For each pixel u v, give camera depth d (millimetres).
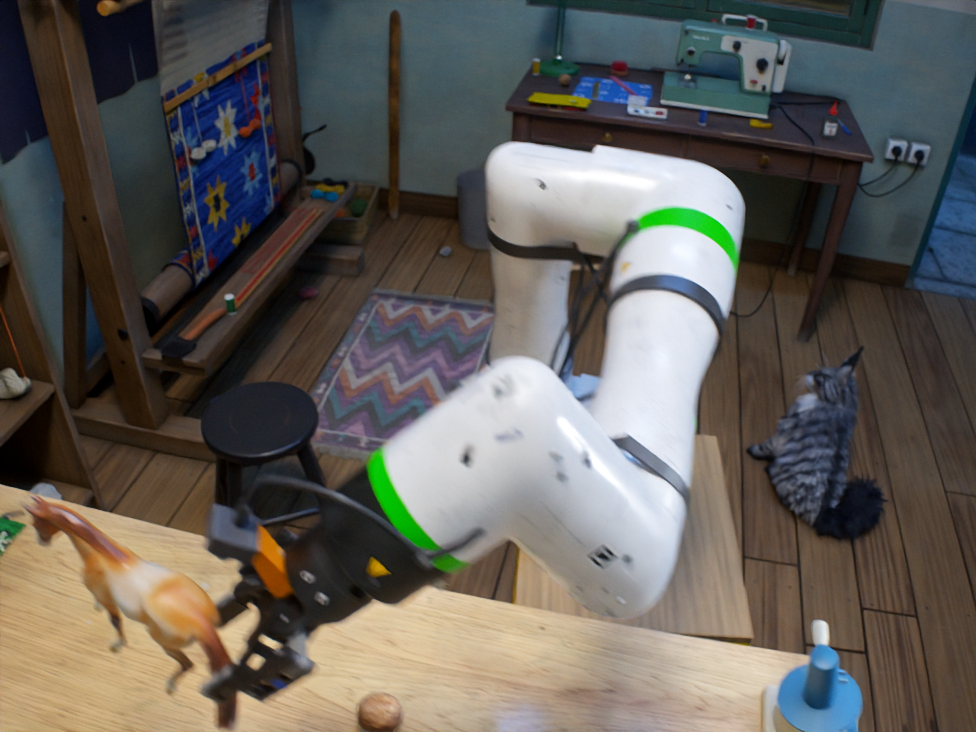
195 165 2171
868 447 2453
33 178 2081
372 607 980
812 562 2080
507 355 1099
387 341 2802
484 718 866
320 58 3242
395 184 3451
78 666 885
